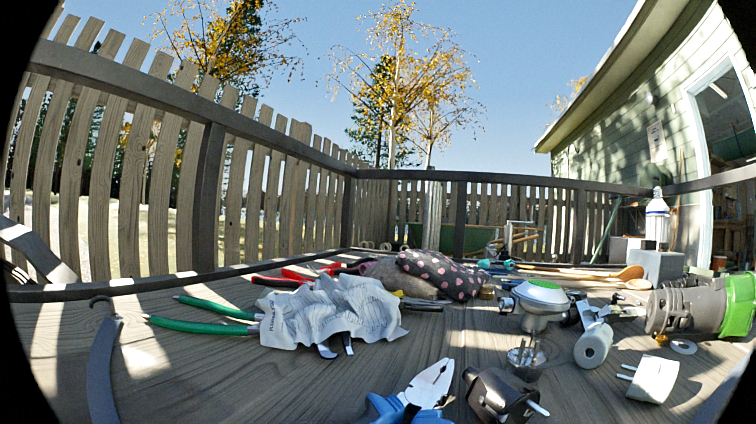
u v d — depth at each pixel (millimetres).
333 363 188
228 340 183
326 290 328
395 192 3222
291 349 187
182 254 708
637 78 1630
